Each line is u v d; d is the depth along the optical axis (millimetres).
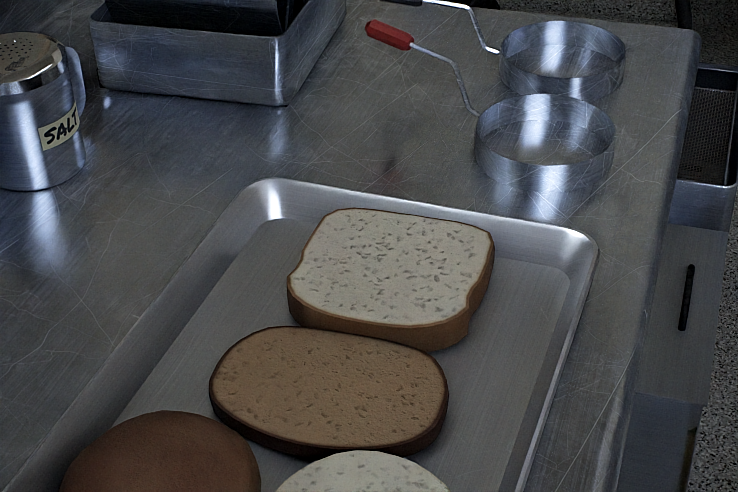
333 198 759
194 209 790
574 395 631
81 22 1035
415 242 709
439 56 834
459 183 804
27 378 658
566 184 788
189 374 654
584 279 673
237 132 870
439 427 603
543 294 701
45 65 772
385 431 595
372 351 645
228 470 558
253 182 768
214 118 889
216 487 548
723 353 1969
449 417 620
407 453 593
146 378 650
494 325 679
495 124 859
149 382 649
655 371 1436
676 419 1420
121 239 764
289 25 920
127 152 853
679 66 929
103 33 896
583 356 656
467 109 847
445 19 1014
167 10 895
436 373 629
